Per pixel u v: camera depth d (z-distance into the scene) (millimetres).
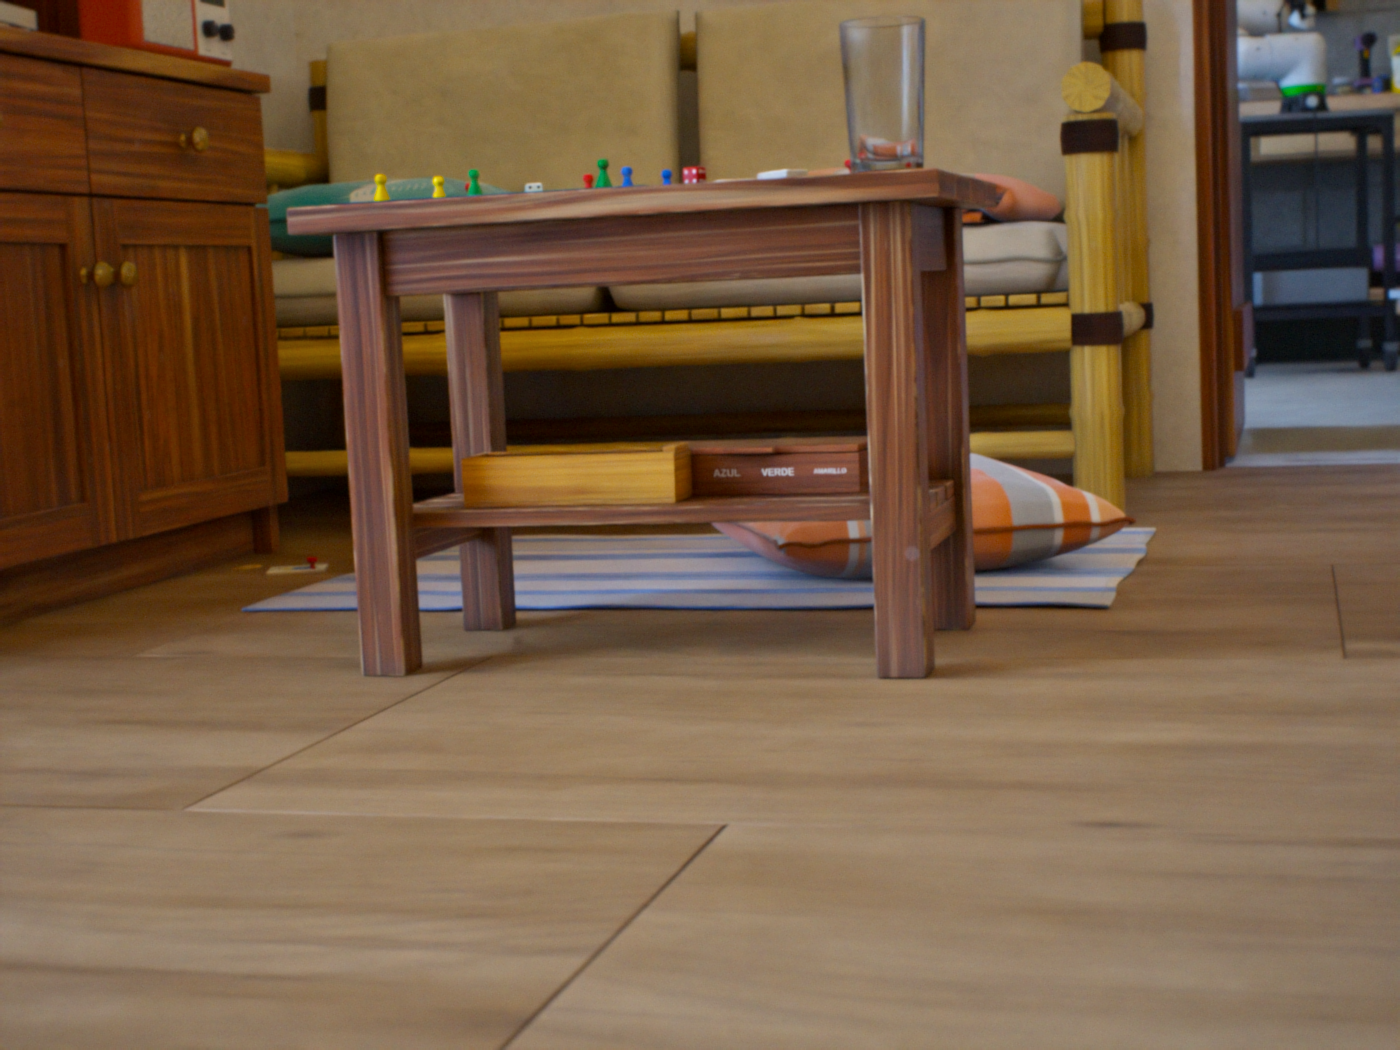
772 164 3468
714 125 3495
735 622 2197
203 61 2848
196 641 2241
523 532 3141
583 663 1994
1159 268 3574
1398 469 3453
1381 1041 935
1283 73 6441
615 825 1380
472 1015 1026
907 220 1790
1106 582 2325
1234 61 4075
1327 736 1539
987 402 3680
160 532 2771
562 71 3575
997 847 1283
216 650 2175
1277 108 6905
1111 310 2862
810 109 3454
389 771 1572
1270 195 7519
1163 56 3532
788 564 2389
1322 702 1659
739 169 3482
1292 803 1353
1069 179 2859
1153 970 1044
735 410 3806
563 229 1885
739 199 1797
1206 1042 944
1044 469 3667
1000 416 3583
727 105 3483
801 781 1478
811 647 2023
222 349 2856
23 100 2402
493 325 2201
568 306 3121
